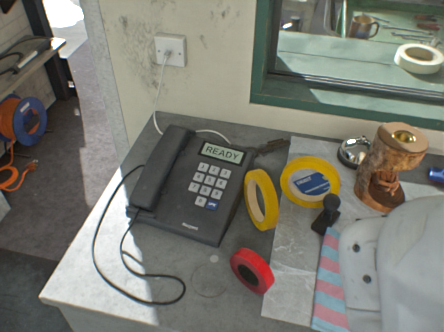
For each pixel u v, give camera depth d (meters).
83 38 3.295
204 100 0.929
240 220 0.721
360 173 0.734
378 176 0.729
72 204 1.973
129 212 0.703
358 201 0.755
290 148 0.865
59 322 1.535
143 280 0.630
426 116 0.831
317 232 0.695
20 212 1.931
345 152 0.814
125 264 0.647
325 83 0.904
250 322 0.582
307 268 0.647
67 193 2.026
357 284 0.325
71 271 0.640
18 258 1.741
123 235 0.673
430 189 0.785
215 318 0.586
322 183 0.787
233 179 0.718
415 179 0.805
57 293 0.611
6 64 2.002
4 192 2.025
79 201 1.988
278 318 0.584
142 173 0.700
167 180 0.730
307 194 0.765
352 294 0.332
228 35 0.799
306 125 0.910
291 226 0.709
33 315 1.554
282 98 0.877
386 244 0.253
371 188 0.747
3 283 1.652
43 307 1.578
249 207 0.721
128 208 0.695
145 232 0.699
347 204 0.749
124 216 0.724
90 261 0.654
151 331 0.628
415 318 0.227
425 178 0.808
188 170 0.737
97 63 0.930
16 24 2.166
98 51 0.903
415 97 0.876
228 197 0.700
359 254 0.323
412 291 0.222
